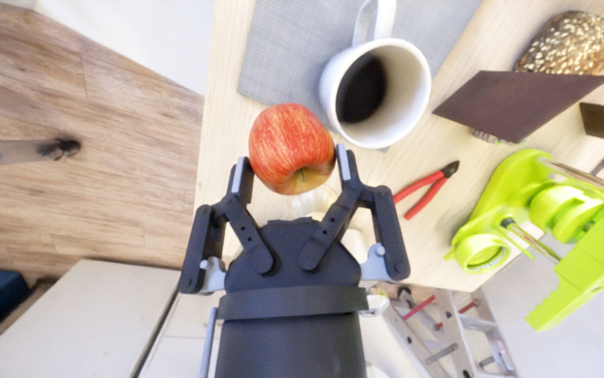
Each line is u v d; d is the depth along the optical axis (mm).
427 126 283
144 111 901
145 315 1136
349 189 139
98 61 794
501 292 1664
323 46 218
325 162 158
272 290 89
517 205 346
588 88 155
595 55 218
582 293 259
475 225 363
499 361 1137
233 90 237
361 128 223
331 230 121
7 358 859
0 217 1105
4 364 845
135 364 977
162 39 427
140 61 443
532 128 168
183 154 1020
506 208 347
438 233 404
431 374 1067
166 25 416
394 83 207
